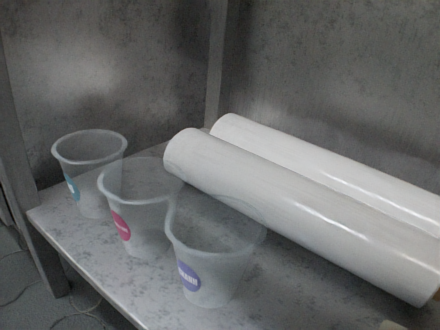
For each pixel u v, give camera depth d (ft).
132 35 1.904
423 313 1.254
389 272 1.209
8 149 1.401
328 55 1.919
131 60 1.984
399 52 1.659
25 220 1.621
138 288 1.291
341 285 1.373
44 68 1.612
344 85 1.935
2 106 1.298
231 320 1.203
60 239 1.471
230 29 2.096
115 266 1.374
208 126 2.513
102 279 1.310
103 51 1.817
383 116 1.861
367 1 1.645
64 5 1.528
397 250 1.206
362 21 1.710
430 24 1.500
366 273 1.275
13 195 1.521
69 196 1.736
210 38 2.163
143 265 1.394
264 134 1.882
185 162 1.731
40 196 1.714
